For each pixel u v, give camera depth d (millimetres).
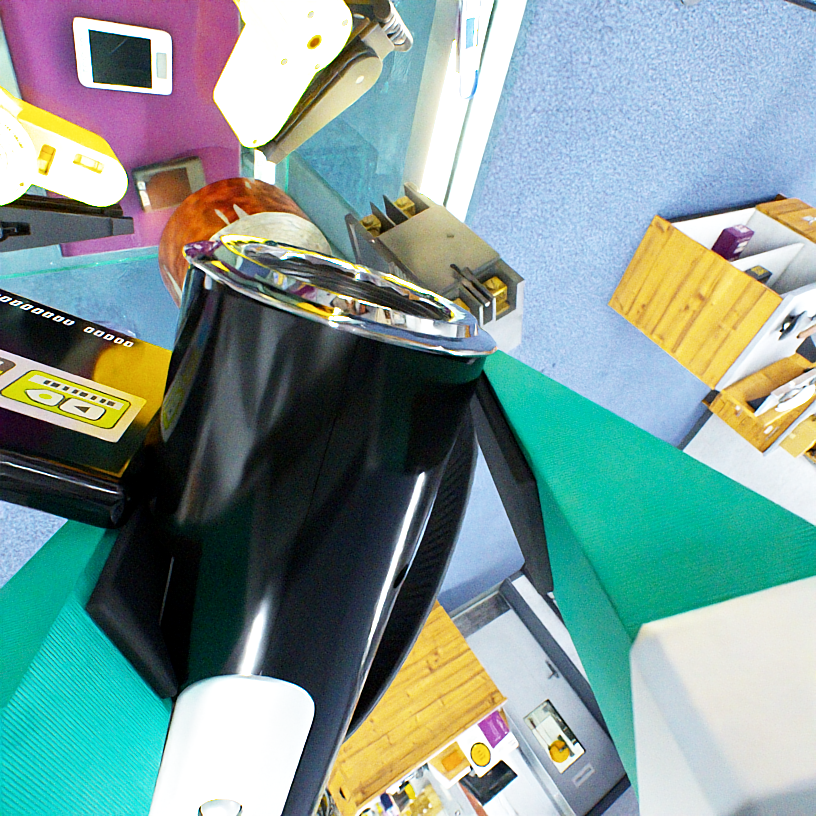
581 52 1795
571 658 5812
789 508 5858
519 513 63
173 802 74
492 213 2077
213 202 383
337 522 62
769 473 5928
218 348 57
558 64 1776
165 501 65
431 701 4487
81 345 90
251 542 61
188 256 59
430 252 438
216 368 58
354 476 60
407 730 4303
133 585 65
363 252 482
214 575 63
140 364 94
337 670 73
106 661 60
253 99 327
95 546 64
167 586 66
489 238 2164
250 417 57
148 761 62
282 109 345
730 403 5606
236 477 59
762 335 2493
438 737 4314
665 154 2448
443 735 4331
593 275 2810
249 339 55
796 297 2360
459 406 66
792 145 3080
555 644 5878
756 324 2504
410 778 4443
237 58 322
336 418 57
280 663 68
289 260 79
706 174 2765
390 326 56
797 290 2389
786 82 2608
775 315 2426
